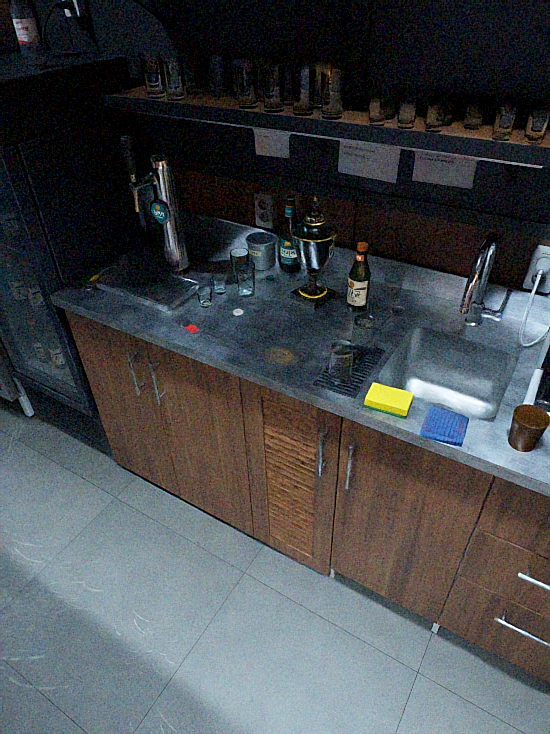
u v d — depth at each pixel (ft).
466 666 5.239
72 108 5.150
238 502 6.081
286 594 5.890
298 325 4.958
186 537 6.507
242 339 4.801
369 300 5.281
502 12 3.764
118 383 6.018
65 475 7.345
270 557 6.260
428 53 4.165
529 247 4.590
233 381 4.805
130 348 5.446
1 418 8.304
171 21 5.177
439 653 5.345
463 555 4.544
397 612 5.693
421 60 4.219
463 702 4.986
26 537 6.562
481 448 3.675
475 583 4.586
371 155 4.882
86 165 5.506
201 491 6.439
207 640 5.512
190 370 5.080
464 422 3.835
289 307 5.215
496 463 3.564
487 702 4.979
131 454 6.939
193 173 6.158
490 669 5.210
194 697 5.085
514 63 3.898
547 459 3.579
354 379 4.293
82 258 5.853
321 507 5.201
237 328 4.945
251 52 4.946
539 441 3.712
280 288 5.518
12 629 5.651
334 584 5.969
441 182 4.678
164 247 5.656
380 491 4.557
